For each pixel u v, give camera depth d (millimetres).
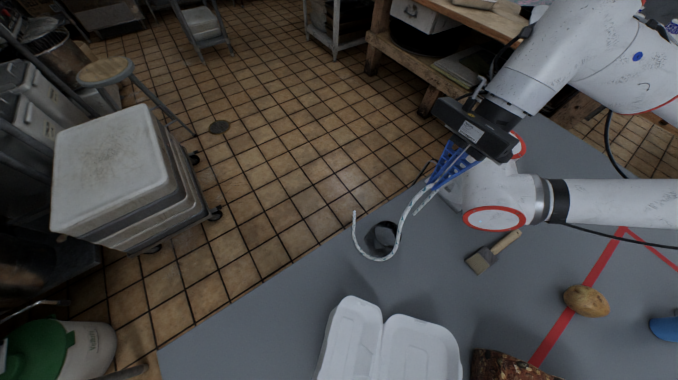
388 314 492
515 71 258
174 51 2482
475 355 435
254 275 1197
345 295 511
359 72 2333
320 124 1873
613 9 194
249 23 2933
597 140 1894
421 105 1899
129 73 1204
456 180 595
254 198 1459
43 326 794
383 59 2502
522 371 353
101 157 945
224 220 1367
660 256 580
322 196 1484
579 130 1957
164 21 2931
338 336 426
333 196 1487
